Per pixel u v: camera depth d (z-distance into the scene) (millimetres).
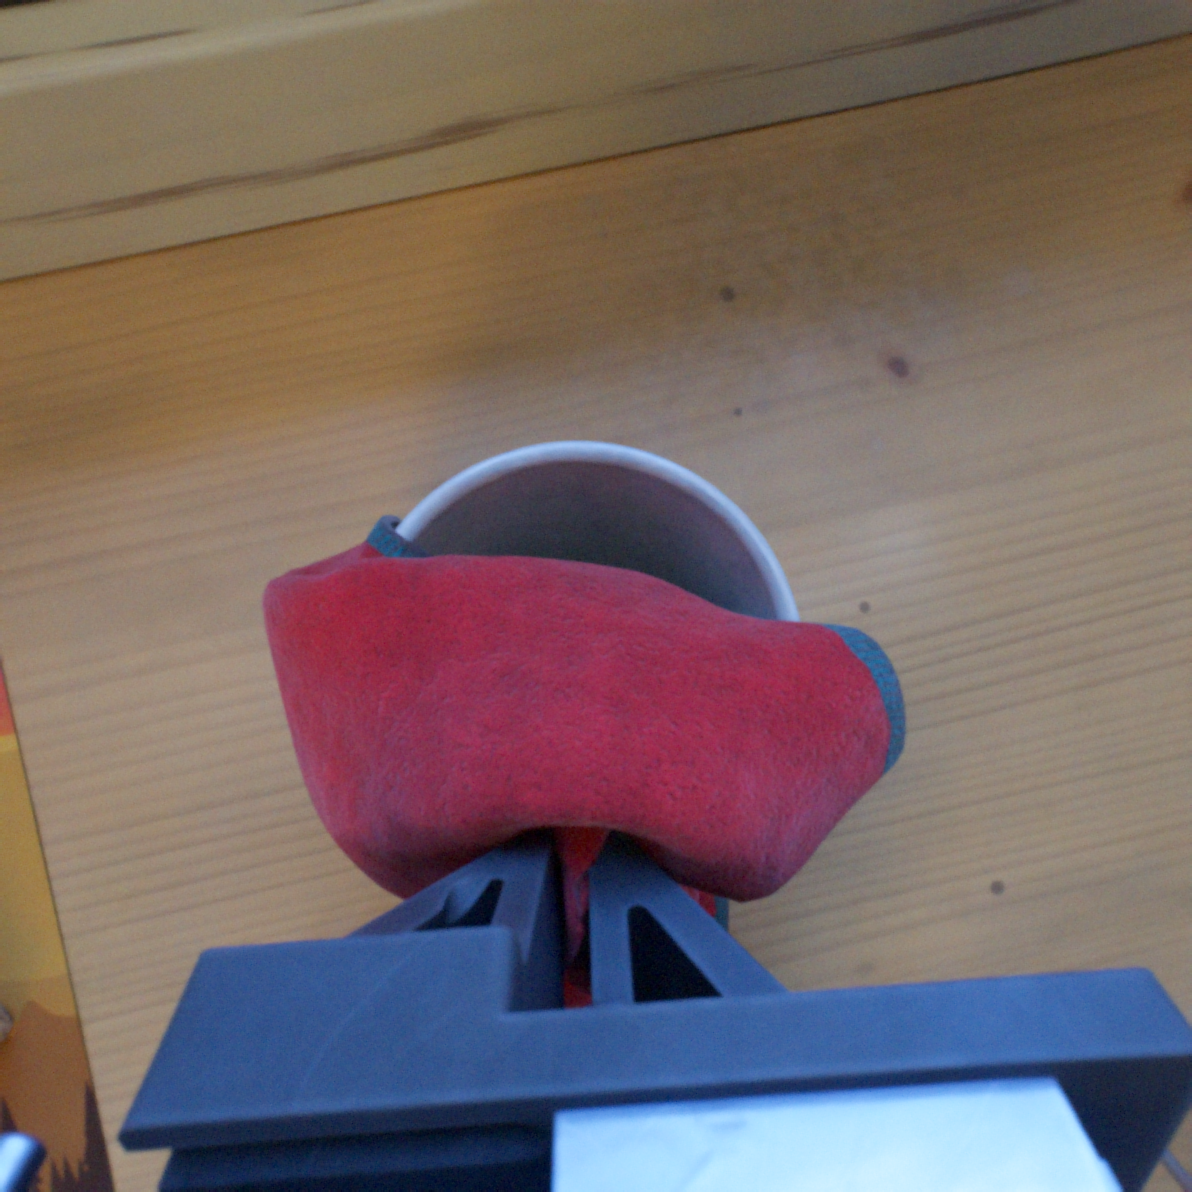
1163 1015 62
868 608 229
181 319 222
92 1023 219
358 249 224
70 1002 218
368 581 122
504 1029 66
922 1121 59
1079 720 231
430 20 160
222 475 222
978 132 232
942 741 229
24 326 220
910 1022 63
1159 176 234
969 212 232
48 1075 217
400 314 225
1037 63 228
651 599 128
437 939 74
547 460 134
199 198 201
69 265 218
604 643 119
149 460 221
